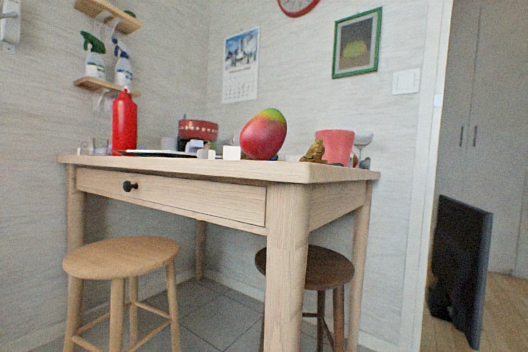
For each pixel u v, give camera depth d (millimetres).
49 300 927
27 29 822
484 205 1840
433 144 840
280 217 372
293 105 1166
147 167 541
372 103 963
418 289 874
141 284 1238
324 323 823
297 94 1153
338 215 603
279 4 1159
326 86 1070
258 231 416
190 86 1403
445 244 1299
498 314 1276
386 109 935
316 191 459
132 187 630
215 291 1359
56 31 886
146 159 542
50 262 921
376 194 962
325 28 1067
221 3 1424
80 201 909
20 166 832
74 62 936
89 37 893
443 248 1336
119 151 716
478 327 908
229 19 1391
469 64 1875
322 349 888
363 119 984
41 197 884
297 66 1150
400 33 903
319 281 606
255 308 1214
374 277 971
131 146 860
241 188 433
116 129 834
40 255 894
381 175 950
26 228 857
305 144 1134
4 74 785
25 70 825
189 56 1381
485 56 1822
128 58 1054
